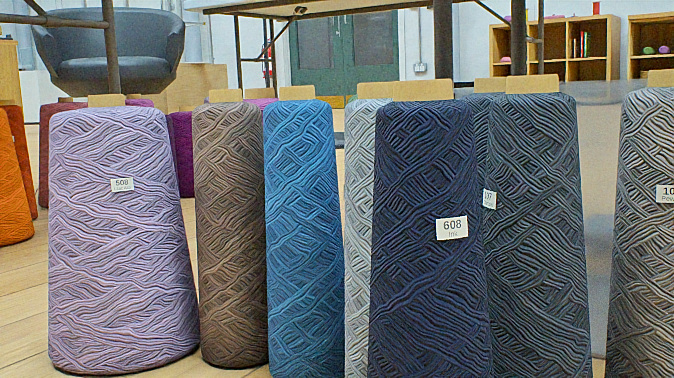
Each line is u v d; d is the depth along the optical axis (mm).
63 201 692
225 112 670
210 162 677
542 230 488
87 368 695
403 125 414
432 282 419
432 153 412
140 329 699
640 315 523
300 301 636
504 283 503
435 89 421
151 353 705
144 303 701
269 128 630
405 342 427
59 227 697
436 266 418
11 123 1572
